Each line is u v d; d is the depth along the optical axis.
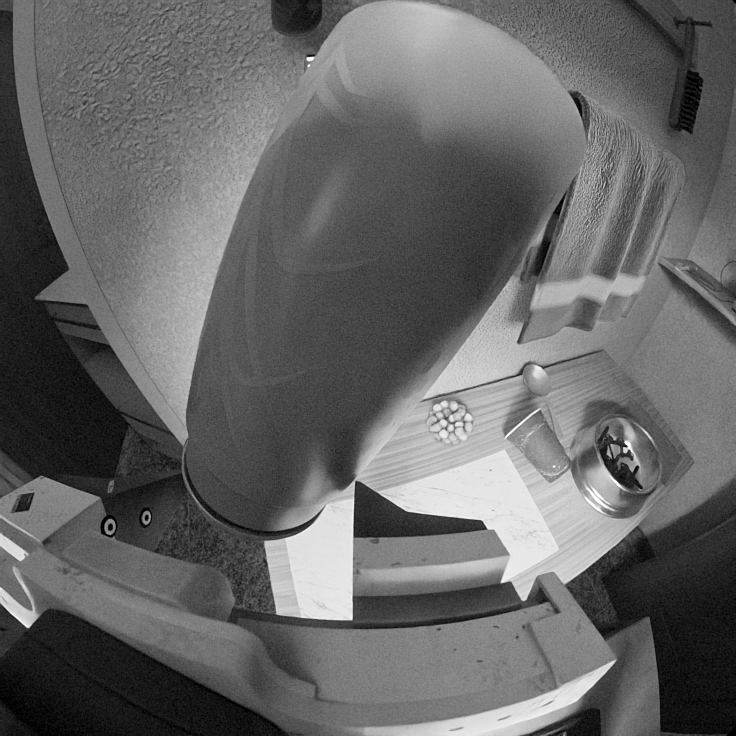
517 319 0.491
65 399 0.816
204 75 0.161
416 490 0.427
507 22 0.159
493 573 0.058
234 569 0.844
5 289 0.518
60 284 0.537
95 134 0.155
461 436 0.460
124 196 0.209
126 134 0.170
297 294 0.054
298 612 0.301
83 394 0.933
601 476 0.365
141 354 0.336
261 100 0.194
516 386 0.571
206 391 0.075
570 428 0.491
